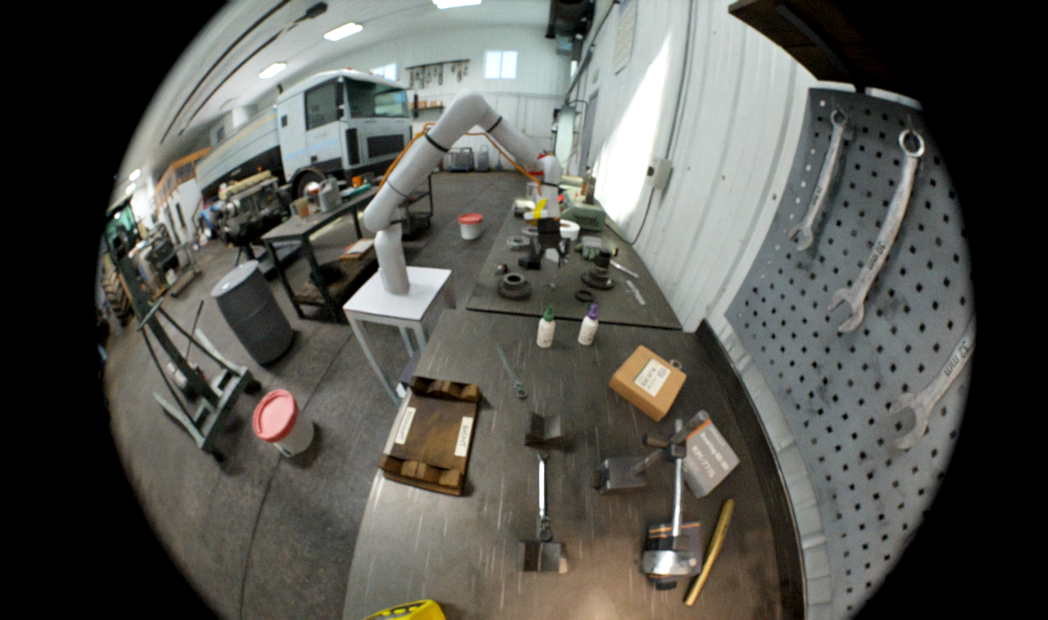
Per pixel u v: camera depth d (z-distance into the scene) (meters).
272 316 1.234
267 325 1.185
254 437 0.832
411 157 0.511
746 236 0.488
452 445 0.358
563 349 0.565
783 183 0.346
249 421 0.889
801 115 0.225
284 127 2.315
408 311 0.746
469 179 6.751
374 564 0.192
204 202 2.702
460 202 4.579
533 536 0.270
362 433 1.110
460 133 0.495
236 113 3.351
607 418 0.435
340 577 0.488
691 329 0.754
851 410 0.158
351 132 2.747
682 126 0.743
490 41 5.001
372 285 0.839
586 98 2.886
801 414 0.260
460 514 0.283
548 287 0.831
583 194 1.462
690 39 0.493
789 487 0.257
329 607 0.332
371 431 1.133
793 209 0.296
